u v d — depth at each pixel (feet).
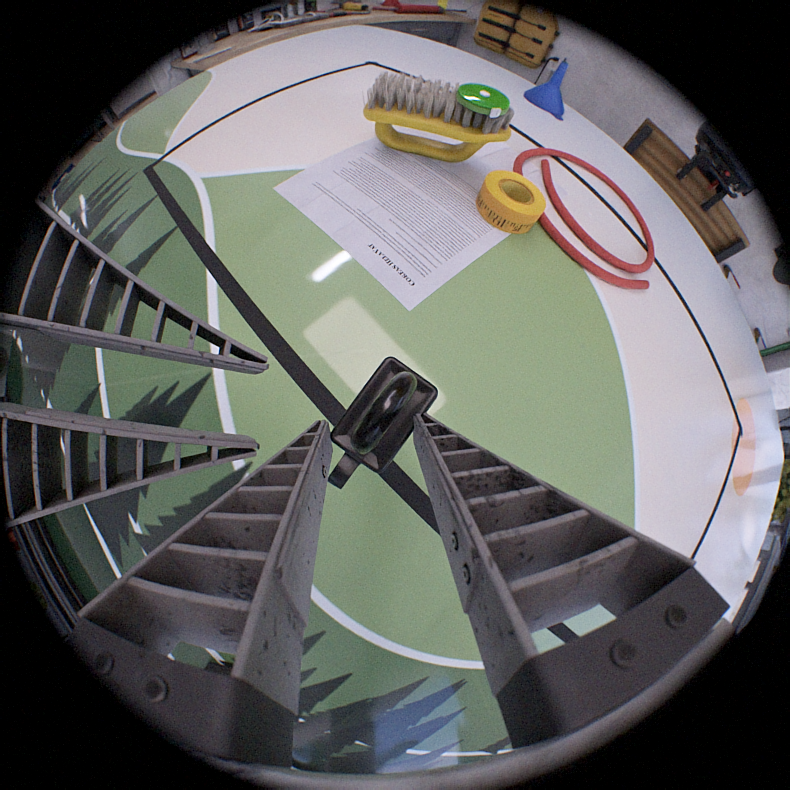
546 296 0.803
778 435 0.988
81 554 0.523
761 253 1.622
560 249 0.841
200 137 0.800
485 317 0.769
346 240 0.764
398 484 0.688
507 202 0.719
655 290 0.885
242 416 0.674
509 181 0.745
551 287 0.810
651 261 0.863
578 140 1.018
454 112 0.629
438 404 0.724
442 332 0.751
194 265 0.714
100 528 0.561
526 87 1.098
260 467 0.251
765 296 1.928
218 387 0.677
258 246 0.740
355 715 0.560
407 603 0.646
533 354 0.769
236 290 0.715
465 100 0.516
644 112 1.806
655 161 1.652
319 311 0.728
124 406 0.634
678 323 0.881
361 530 0.665
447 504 0.209
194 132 0.805
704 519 0.774
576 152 0.984
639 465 0.763
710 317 0.940
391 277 0.759
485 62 1.136
